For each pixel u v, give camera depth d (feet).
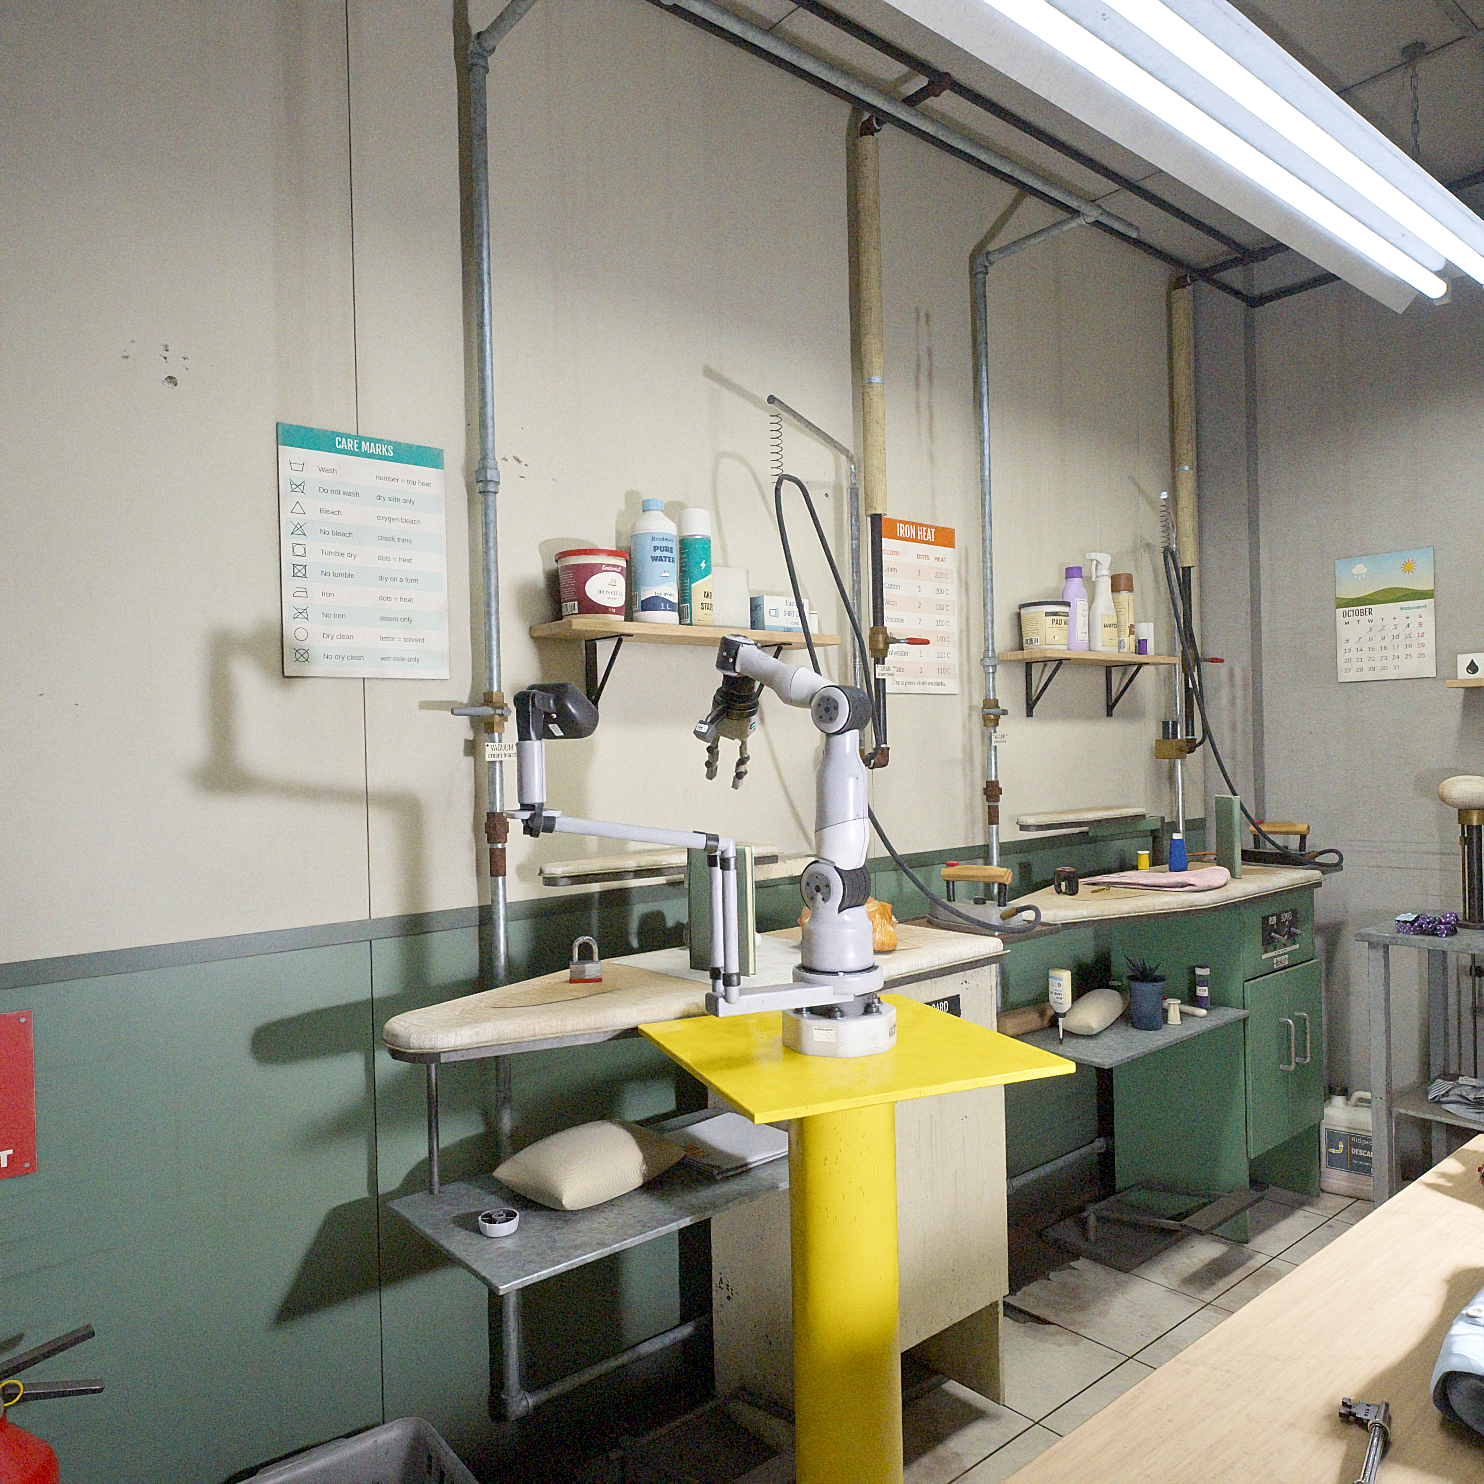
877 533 8.213
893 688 8.697
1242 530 11.499
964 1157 6.567
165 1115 5.345
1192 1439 2.014
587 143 6.953
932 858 8.987
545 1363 6.663
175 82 5.425
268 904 5.664
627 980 5.818
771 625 7.346
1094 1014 8.187
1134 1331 7.853
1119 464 10.867
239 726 5.584
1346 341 10.681
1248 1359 2.267
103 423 5.209
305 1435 5.751
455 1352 6.292
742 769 5.543
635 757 7.134
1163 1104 9.470
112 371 5.235
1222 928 9.038
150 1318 5.293
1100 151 9.317
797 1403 4.729
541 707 4.268
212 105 5.533
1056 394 10.193
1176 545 10.983
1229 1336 2.356
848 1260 4.559
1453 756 10.062
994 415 9.593
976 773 9.377
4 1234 4.922
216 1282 5.484
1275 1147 10.061
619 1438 6.782
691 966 6.062
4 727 4.944
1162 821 10.585
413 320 6.201
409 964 6.144
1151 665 10.737
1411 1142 10.398
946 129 7.201
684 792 7.385
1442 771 10.133
